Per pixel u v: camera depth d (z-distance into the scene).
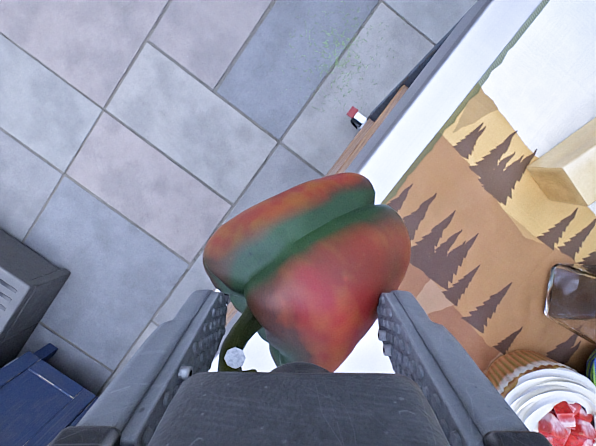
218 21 1.039
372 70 1.046
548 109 0.206
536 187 0.214
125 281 1.189
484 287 0.225
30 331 1.207
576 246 0.219
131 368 0.066
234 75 1.063
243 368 0.242
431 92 0.207
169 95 1.081
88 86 1.084
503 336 0.231
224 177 1.117
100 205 1.148
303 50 1.044
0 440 0.885
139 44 1.058
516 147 0.210
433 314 0.230
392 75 1.047
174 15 1.040
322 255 0.102
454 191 0.216
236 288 0.107
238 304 0.140
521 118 0.207
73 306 1.212
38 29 1.061
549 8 0.197
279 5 1.026
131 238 1.163
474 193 0.216
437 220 0.219
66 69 1.078
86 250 1.176
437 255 0.223
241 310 0.140
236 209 1.134
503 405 0.057
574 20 0.197
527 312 0.227
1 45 1.073
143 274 1.183
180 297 1.192
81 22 1.053
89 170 1.128
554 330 0.229
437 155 0.212
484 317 0.228
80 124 1.105
